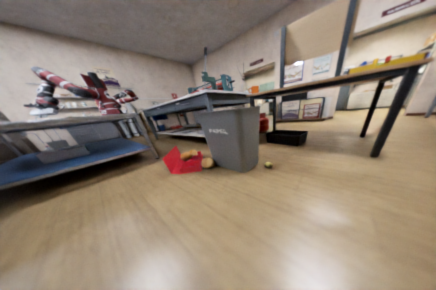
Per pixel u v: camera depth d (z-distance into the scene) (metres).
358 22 2.198
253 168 0.973
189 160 1.288
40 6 2.059
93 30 2.703
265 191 0.692
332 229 0.449
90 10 2.232
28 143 2.168
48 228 0.605
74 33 2.727
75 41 2.884
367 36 3.897
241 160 0.858
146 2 2.202
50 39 2.641
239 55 3.732
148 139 1.364
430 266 0.328
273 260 0.379
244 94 1.713
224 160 0.981
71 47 2.857
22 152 1.894
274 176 0.829
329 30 0.817
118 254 0.448
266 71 6.131
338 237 0.421
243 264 0.377
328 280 0.324
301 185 0.708
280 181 0.767
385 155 0.939
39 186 1.092
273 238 0.442
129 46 3.419
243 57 3.686
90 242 0.507
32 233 0.586
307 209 0.545
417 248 0.368
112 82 3.465
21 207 0.807
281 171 0.881
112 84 3.472
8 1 1.927
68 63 2.865
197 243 0.454
